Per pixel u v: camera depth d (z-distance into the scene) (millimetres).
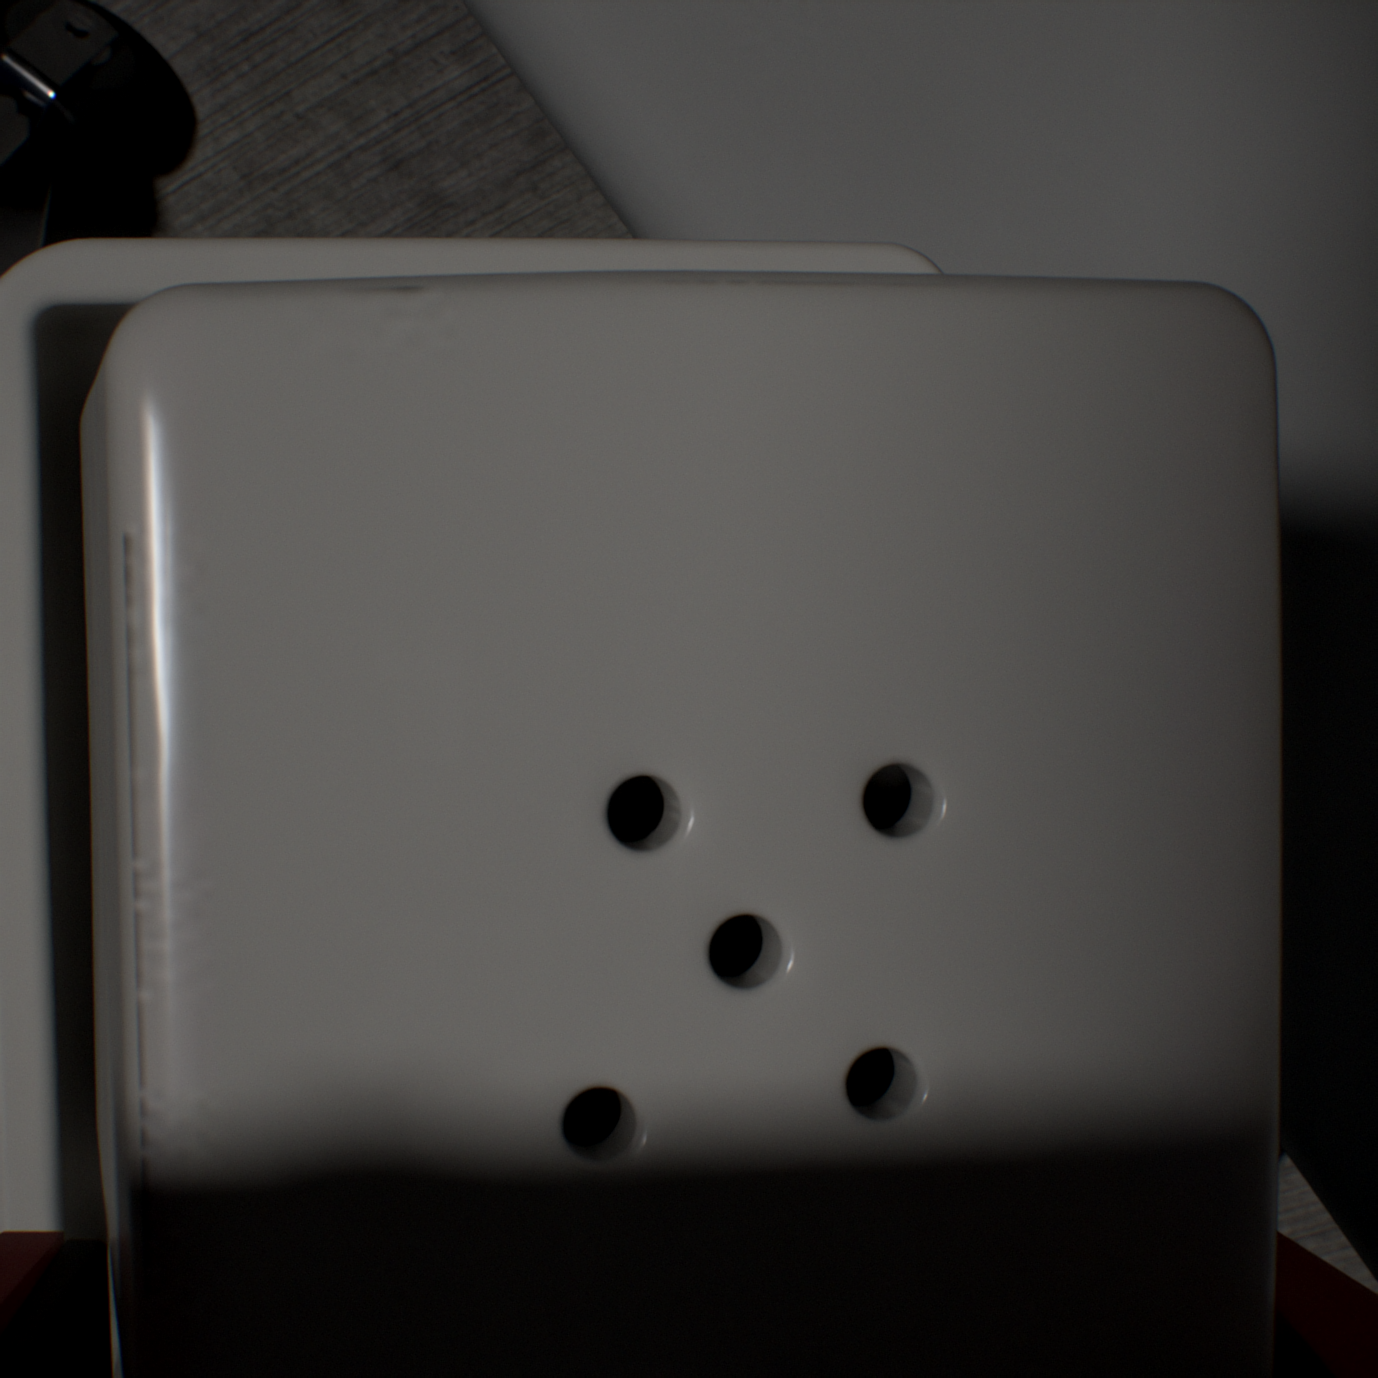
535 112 1079
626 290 92
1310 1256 116
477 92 1080
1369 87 220
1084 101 227
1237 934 97
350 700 90
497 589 91
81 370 155
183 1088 90
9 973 145
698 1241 93
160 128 1126
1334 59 219
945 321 94
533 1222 92
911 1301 95
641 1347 93
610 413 92
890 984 95
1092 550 96
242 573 89
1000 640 95
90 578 132
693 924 93
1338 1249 1325
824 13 228
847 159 235
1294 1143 291
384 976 91
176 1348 90
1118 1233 97
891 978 95
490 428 91
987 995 95
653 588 92
